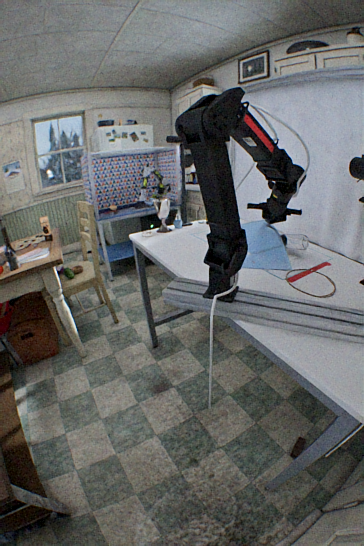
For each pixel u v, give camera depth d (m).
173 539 0.541
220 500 0.696
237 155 1.151
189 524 0.603
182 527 0.590
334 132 0.663
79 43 0.985
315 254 0.848
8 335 1.179
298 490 0.693
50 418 0.988
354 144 0.623
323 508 0.580
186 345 1.532
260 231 0.750
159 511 0.649
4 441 0.678
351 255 0.817
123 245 2.644
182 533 0.567
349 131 0.609
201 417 1.069
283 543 0.489
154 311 1.870
